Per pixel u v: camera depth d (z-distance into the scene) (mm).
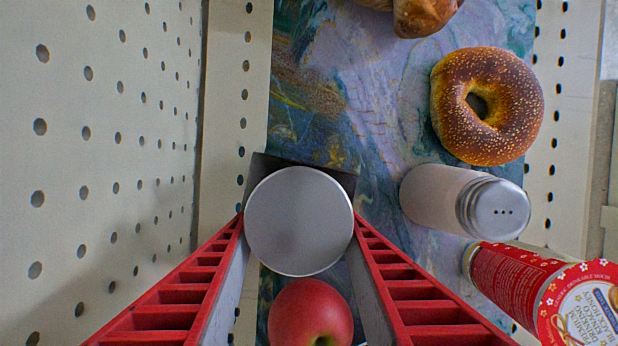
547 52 306
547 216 312
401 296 90
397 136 299
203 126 292
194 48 276
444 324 82
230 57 291
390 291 90
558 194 311
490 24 298
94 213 150
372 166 299
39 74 113
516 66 273
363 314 102
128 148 177
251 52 292
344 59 295
